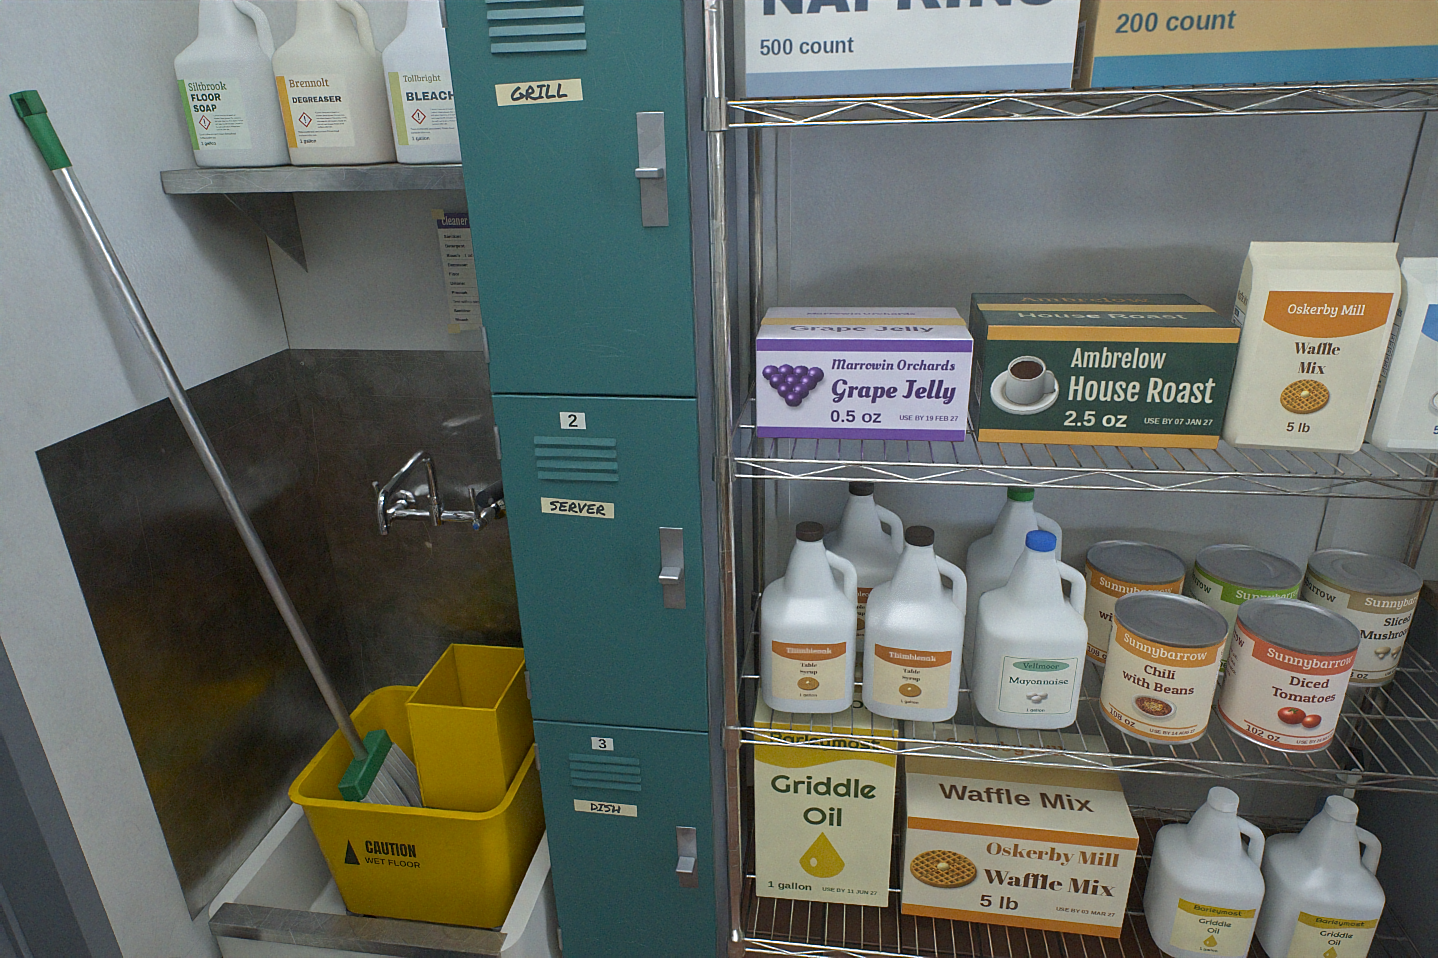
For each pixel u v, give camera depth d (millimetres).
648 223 1145
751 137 1486
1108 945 1799
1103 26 1081
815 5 1094
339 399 1822
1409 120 1384
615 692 1435
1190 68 1083
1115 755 1348
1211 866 1483
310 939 1561
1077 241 1519
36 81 1238
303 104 1409
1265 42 1061
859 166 1524
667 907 1598
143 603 1451
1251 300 1167
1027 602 1358
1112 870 1526
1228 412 1224
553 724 1478
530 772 1732
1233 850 1477
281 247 1646
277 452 1776
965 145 1488
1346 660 1280
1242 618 1362
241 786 1702
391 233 1688
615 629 1390
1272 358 1176
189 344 1538
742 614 1838
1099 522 1701
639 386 1232
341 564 1976
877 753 1409
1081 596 1378
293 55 1385
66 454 1299
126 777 1433
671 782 1489
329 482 1900
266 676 1765
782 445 1732
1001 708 1393
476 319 1713
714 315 1173
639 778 1493
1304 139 1414
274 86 1460
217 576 1619
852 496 1561
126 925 1443
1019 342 1215
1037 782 1621
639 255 1164
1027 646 1342
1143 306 1296
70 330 1304
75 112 1300
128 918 1446
